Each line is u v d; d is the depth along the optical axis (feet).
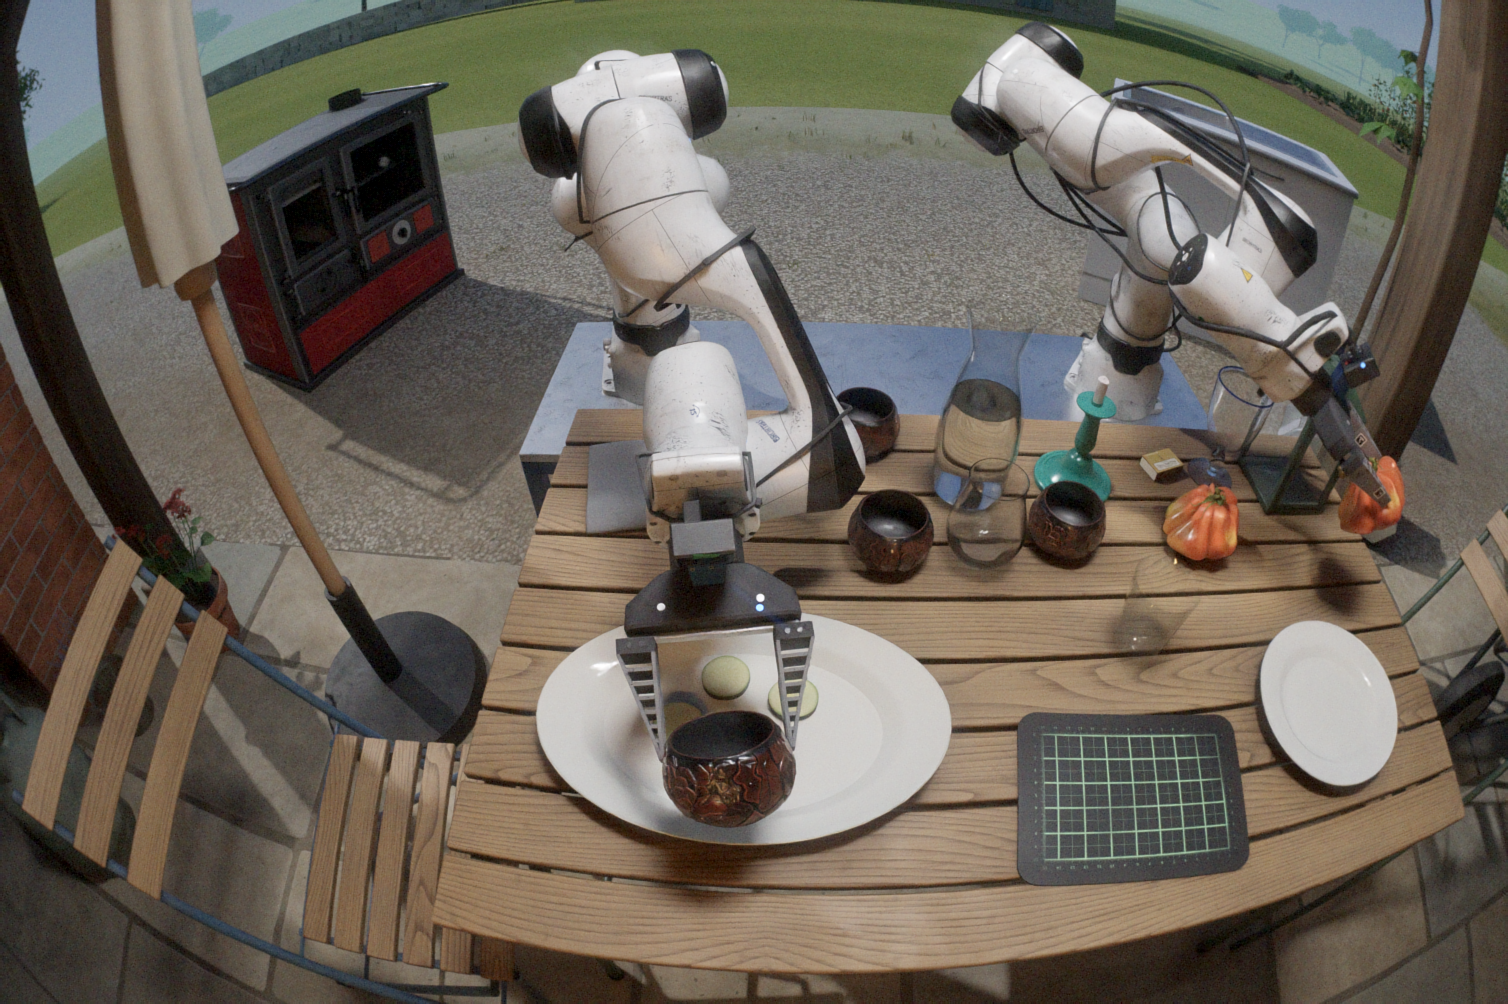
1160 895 1.634
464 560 5.698
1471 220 2.289
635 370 3.810
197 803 3.786
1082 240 10.293
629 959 1.588
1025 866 1.755
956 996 3.293
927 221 10.461
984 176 12.191
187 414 7.360
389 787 2.725
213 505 6.125
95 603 1.915
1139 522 2.712
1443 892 2.886
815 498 2.191
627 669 1.691
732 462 1.702
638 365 3.785
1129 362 3.622
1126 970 3.258
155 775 1.876
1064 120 2.344
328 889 2.311
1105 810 1.856
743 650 2.290
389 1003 3.044
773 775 1.459
